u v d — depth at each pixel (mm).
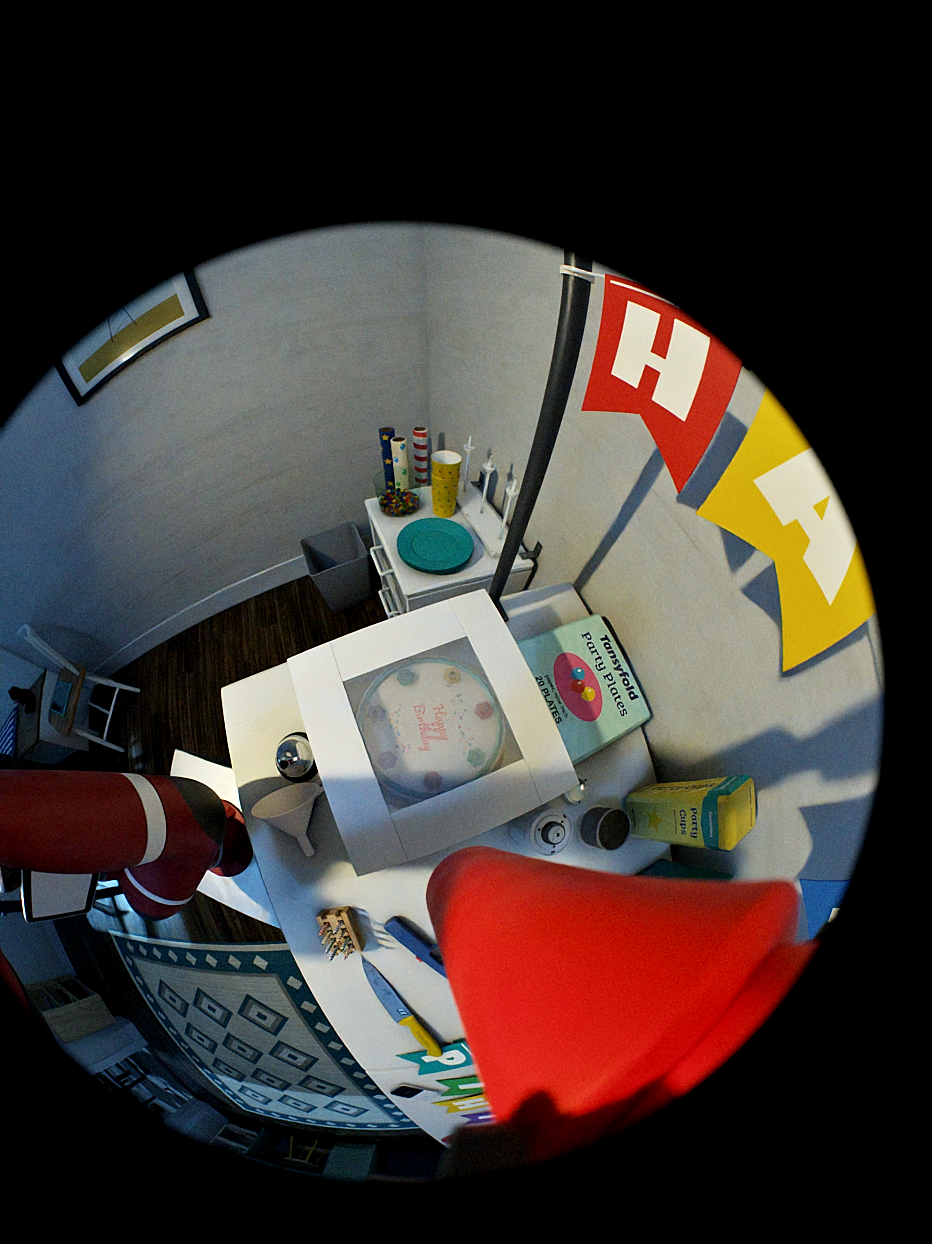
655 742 447
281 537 1193
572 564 542
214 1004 877
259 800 435
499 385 400
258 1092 579
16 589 482
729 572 195
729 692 252
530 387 332
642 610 398
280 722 504
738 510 59
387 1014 350
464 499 698
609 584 457
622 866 395
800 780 114
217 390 443
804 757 110
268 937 1023
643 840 402
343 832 331
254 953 994
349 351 466
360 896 422
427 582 649
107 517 627
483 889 74
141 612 1184
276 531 1149
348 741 358
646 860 390
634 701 431
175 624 1384
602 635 466
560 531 529
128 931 991
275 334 323
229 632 1423
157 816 235
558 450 395
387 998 357
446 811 331
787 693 142
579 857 410
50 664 1012
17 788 79
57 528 477
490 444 587
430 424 820
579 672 451
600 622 472
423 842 323
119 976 854
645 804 360
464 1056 291
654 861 387
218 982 931
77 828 128
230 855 585
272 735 499
